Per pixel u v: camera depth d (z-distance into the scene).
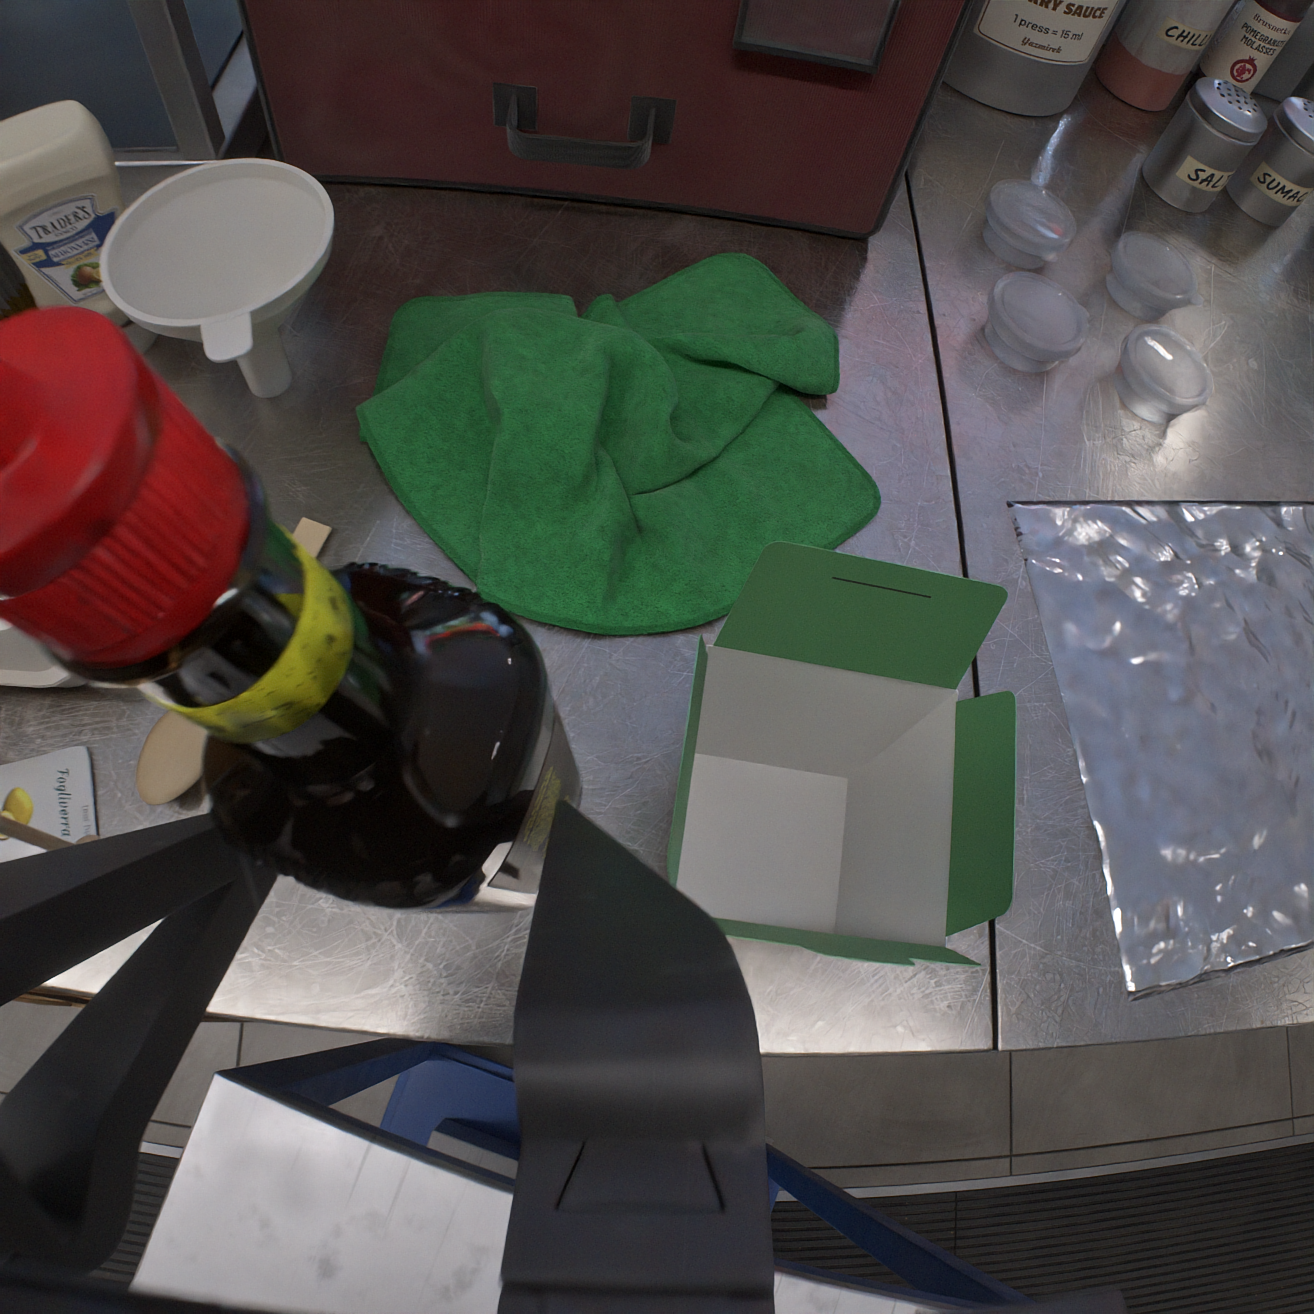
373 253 0.508
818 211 0.537
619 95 0.463
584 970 0.076
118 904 0.101
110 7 0.521
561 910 0.091
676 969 0.076
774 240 0.550
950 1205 1.144
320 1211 0.358
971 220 0.585
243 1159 0.362
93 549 0.053
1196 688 0.464
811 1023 0.377
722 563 0.452
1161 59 0.638
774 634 0.315
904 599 0.291
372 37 0.427
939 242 0.571
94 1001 0.108
